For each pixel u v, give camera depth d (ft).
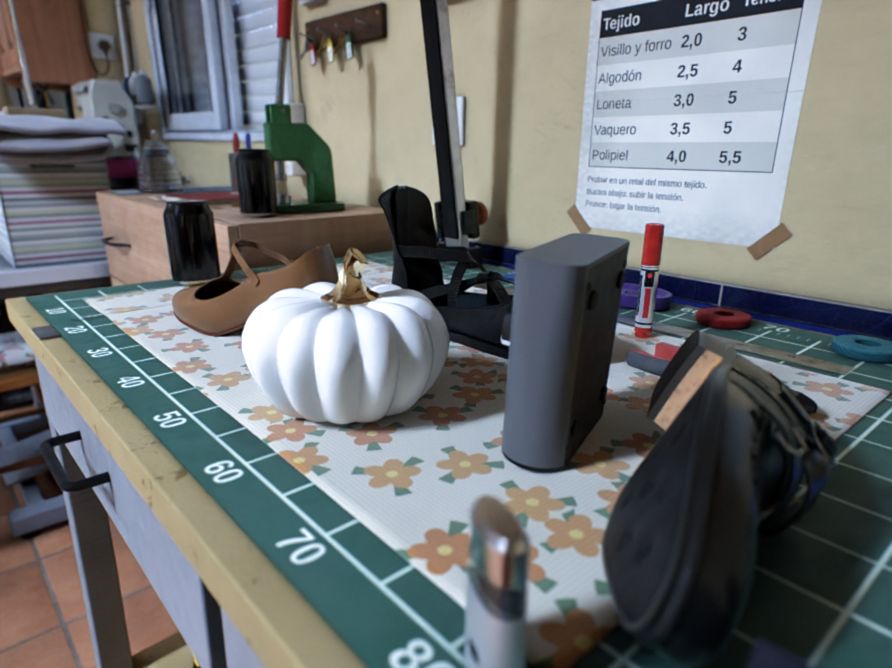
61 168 5.143
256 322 1.444
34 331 2.176
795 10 2.247
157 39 6.961
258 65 5.909
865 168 2.182
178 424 1.474
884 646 0.851
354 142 4.486
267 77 5.833
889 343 2.017
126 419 1.523
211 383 1.712
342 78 4.442
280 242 3.489
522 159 3.328
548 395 1.194
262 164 3.455
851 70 2.160
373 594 0.926
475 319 1.988
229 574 0.985
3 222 5.088
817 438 1.086
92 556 2.975
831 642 0.855
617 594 0.838
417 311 1.462
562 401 1.202
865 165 2.180
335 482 1.220
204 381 1.726
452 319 2.054
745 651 0.835
